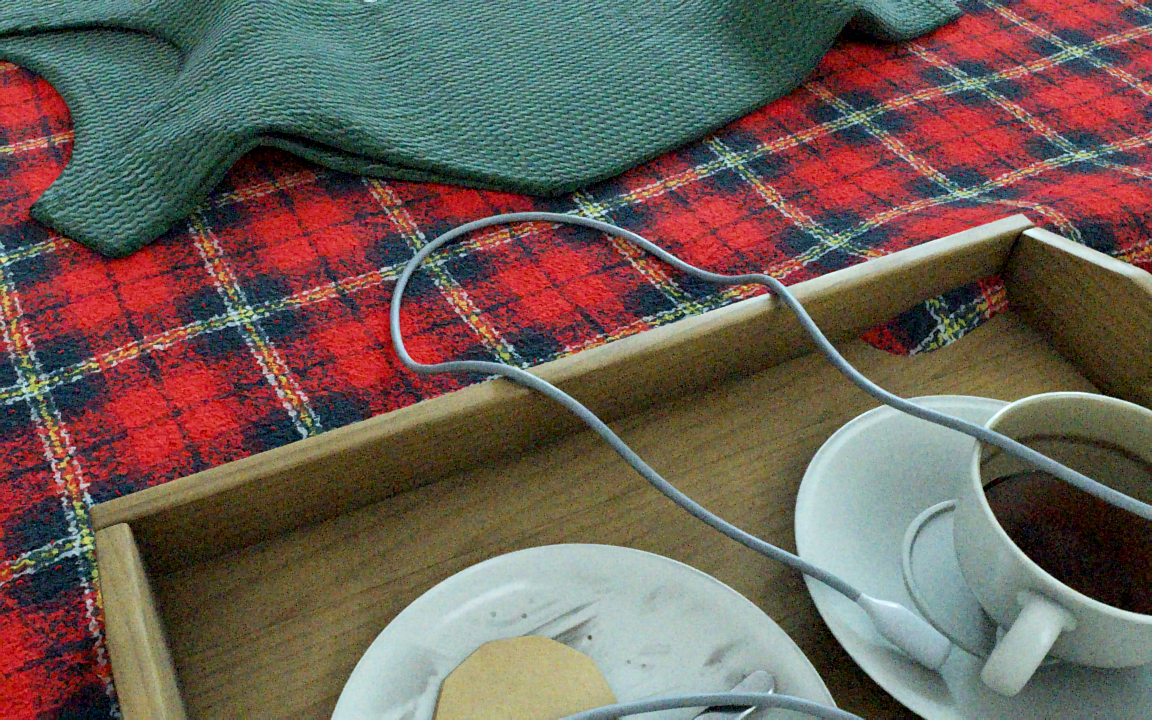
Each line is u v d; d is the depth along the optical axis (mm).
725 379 437
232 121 523
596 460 408
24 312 467
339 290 485
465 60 614
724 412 428
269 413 432
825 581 346
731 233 525
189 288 482
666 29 648
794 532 389
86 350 452
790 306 410
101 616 363
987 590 326
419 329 469
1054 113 614
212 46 579
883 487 391
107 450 415
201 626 352
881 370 449
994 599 325
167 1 625
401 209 529
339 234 513
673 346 405
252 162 552
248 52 570
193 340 459
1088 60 658
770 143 582
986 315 473
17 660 351
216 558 371
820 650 357
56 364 446
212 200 528
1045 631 294
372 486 382
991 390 443
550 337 469
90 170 531
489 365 389
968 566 333
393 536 380
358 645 350
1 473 405
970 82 636
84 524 390
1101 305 432
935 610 362
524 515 389
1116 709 331
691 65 619
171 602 358
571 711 326
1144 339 418
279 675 342
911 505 390
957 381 446
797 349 446
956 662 345
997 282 477
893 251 489
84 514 393
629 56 623
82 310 469
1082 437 359
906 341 458
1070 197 522
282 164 552
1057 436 360
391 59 611
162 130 543
